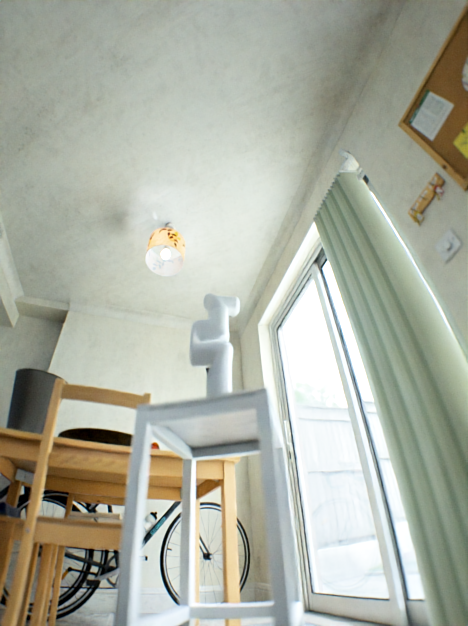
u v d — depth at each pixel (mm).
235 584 1056
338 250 1629
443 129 997
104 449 1156
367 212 1440
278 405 2377
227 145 1881
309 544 1710
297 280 2397
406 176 1194
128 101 1630
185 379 2836
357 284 1396
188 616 807
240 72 1564
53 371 2447
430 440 905
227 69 1548
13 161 1797
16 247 2327
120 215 2209
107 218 2217
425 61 1102
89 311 2907
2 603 1338
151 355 2866
